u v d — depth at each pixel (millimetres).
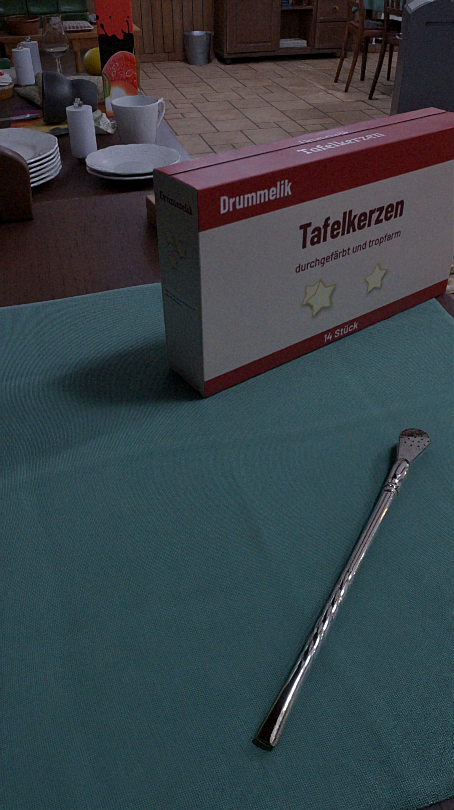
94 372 419
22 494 332
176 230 346
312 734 234
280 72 5693
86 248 573
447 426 373
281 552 301
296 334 416
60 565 296
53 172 912
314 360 428
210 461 351
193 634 267
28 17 4859
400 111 3604
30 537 309
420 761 225
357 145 374
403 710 240
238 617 273
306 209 366
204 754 228
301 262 385
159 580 289
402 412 384
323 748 230
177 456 354
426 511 321
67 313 479
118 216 633
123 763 226
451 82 3478
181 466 348
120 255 561
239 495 330
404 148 390
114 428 374
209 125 4279
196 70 5790
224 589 285
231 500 328
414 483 336
